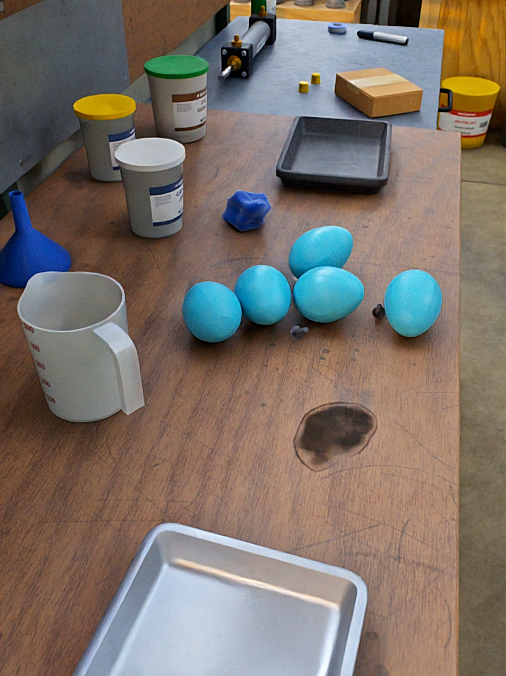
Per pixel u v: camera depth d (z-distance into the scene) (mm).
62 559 498
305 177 955
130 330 715
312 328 720
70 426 605
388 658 442
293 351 690
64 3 975
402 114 1276
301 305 703
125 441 591
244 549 471
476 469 1742
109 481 556
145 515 530
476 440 1822
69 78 1021
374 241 865
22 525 522
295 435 597
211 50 1598
